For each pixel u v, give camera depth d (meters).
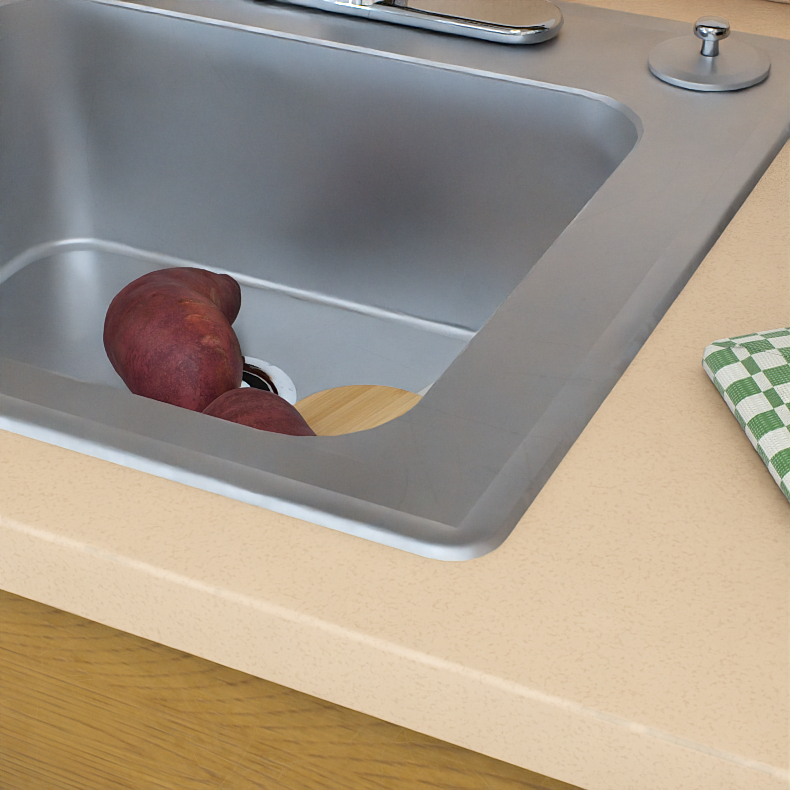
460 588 0.672
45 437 0.751
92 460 0.740
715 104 0.997
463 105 1.050
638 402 0.769
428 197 1.089
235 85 1.114
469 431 0.749
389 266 1.124
